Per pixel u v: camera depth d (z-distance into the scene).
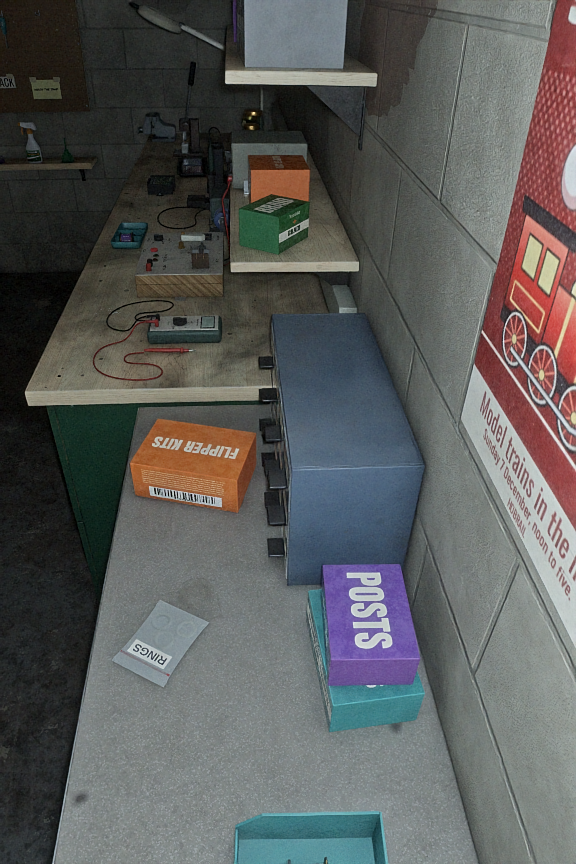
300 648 0.891
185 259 1.772
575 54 0.438
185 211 2.341
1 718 1.653
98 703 0.815
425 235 0.824
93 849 0.674
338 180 1.494
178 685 0.840
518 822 0.574
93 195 3.796
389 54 0.971
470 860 0.673
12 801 1.483
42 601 1.970
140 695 0.826
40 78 3.355
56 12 3.168
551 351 0.495
